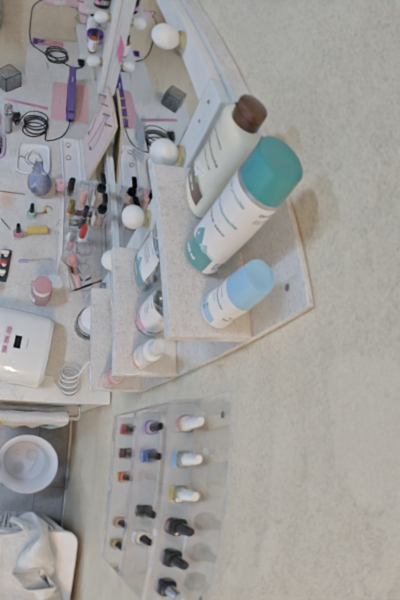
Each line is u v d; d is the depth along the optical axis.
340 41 0.200
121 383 0.803
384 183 0.185
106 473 1.003
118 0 0.898
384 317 0.187
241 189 0.292
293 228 0.317
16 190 1.340
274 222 0.353
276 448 0.312
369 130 0.193
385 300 0.188
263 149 0.255
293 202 0.328
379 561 0.113
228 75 0.405
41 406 1.290
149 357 0.551
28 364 1.040
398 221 0.172
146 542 0.522
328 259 0.269
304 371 0.292
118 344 0.634
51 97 1.517
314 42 0.240
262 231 0.379
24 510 1.612
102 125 1.188
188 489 0.446
